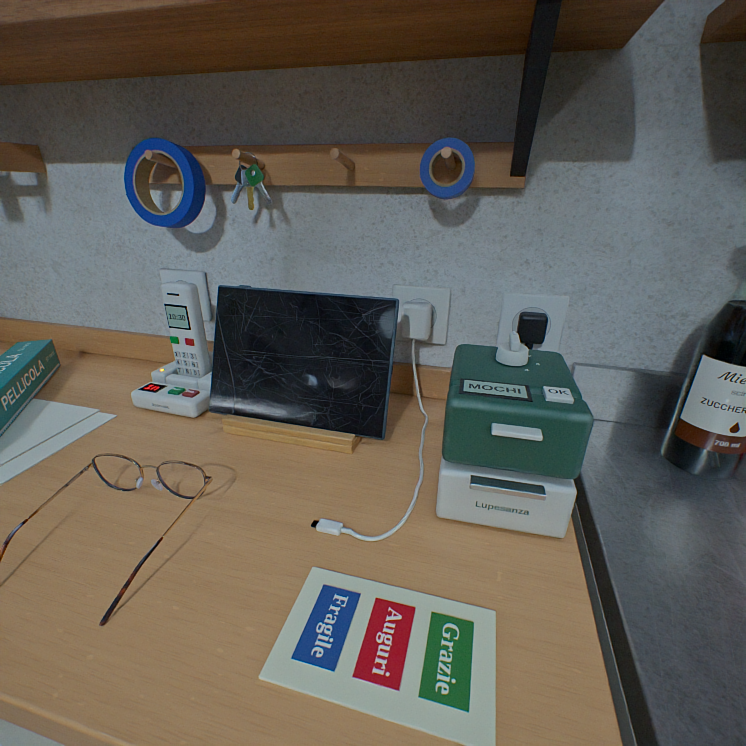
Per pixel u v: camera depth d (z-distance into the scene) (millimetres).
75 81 602
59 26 392
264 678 269
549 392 353
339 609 311
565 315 544
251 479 456
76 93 609
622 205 489
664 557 366
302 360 523
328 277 621
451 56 465
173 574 344
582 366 560
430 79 488
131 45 443
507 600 326
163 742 240
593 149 474
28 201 708
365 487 446
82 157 648
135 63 508
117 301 744
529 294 546
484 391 360
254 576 343
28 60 502
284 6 342
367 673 270
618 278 520
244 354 542
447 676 269
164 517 402
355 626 302
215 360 553
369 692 262
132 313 746
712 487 454
